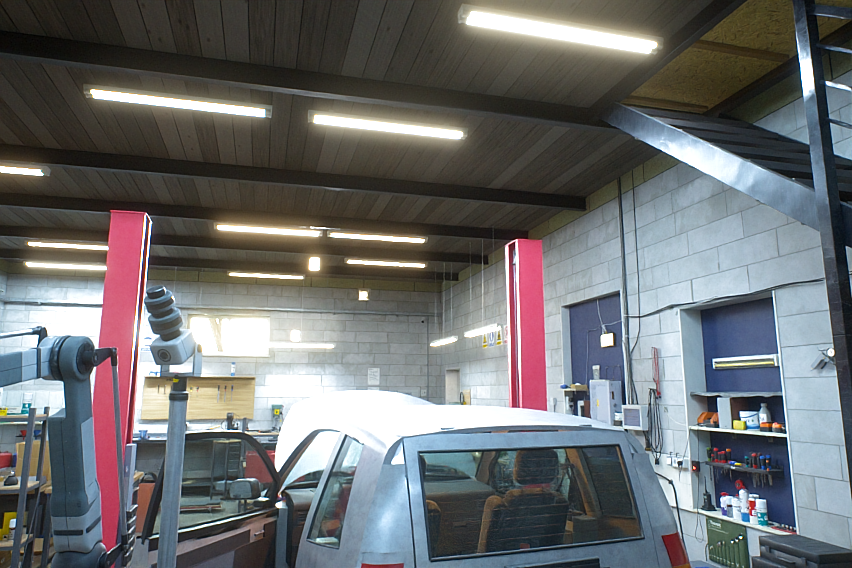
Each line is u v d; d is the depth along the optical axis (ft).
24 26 11.696
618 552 8.063
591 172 19.418
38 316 33.170
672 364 16.852
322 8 11.124
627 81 13.396
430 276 35.503
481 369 31.444
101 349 5.586
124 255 13.807
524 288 16.202
